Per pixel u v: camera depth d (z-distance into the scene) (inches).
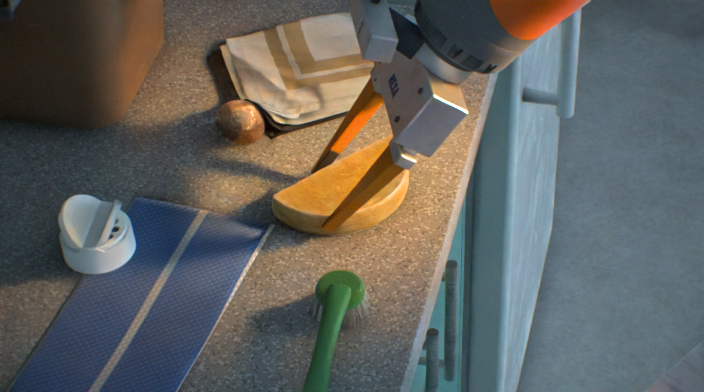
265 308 55.12
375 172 55.16
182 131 62.33
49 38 59.26
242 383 52.60
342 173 58.43
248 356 53.48
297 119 62.22
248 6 68.44
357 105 58.25
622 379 99.13
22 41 59.70
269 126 62.30
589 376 99.42
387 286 55.72
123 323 54.63
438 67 53.86
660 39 125.25
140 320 54.70
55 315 55.14
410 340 53.80
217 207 59.01
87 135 62.35
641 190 112.10
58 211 59.12
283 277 56.21
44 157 61.45
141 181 60.22
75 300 55.56
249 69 64.57
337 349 53.60
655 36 125.56
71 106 61.69
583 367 100.00
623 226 109.43
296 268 56.52
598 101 119.62
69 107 61.76
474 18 51.86
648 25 126.68
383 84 56.02
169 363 53.15
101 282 56.16
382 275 56.13
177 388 52.32
